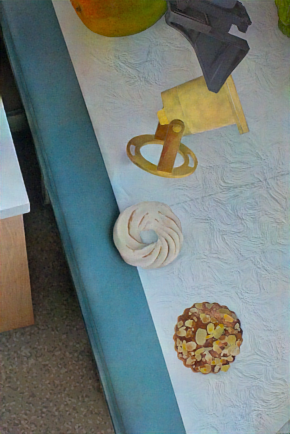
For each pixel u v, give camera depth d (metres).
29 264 1.780
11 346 1.704
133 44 1.193
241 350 1.002
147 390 0.986
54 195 1.103
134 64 1.179
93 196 1.096
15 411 1.645
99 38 1.199
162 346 1.009
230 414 0.968
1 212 0.886
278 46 1.189
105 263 1.057
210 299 1.032
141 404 0.979
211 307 1.016
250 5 1.220
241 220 1.076
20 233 1.043
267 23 1.206
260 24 1.205
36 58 1.187
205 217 1.079
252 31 1.200
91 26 1.147
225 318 1.006
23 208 0.892
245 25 0.841
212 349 0.989
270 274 1.043
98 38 1.199
